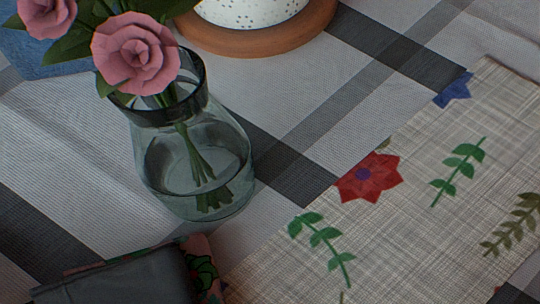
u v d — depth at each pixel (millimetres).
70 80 623
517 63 637
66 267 526
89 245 536
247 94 616
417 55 642
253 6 613
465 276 520
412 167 573
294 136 592
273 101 612
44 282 519
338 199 556
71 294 491
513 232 540
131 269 499
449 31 658
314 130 596
